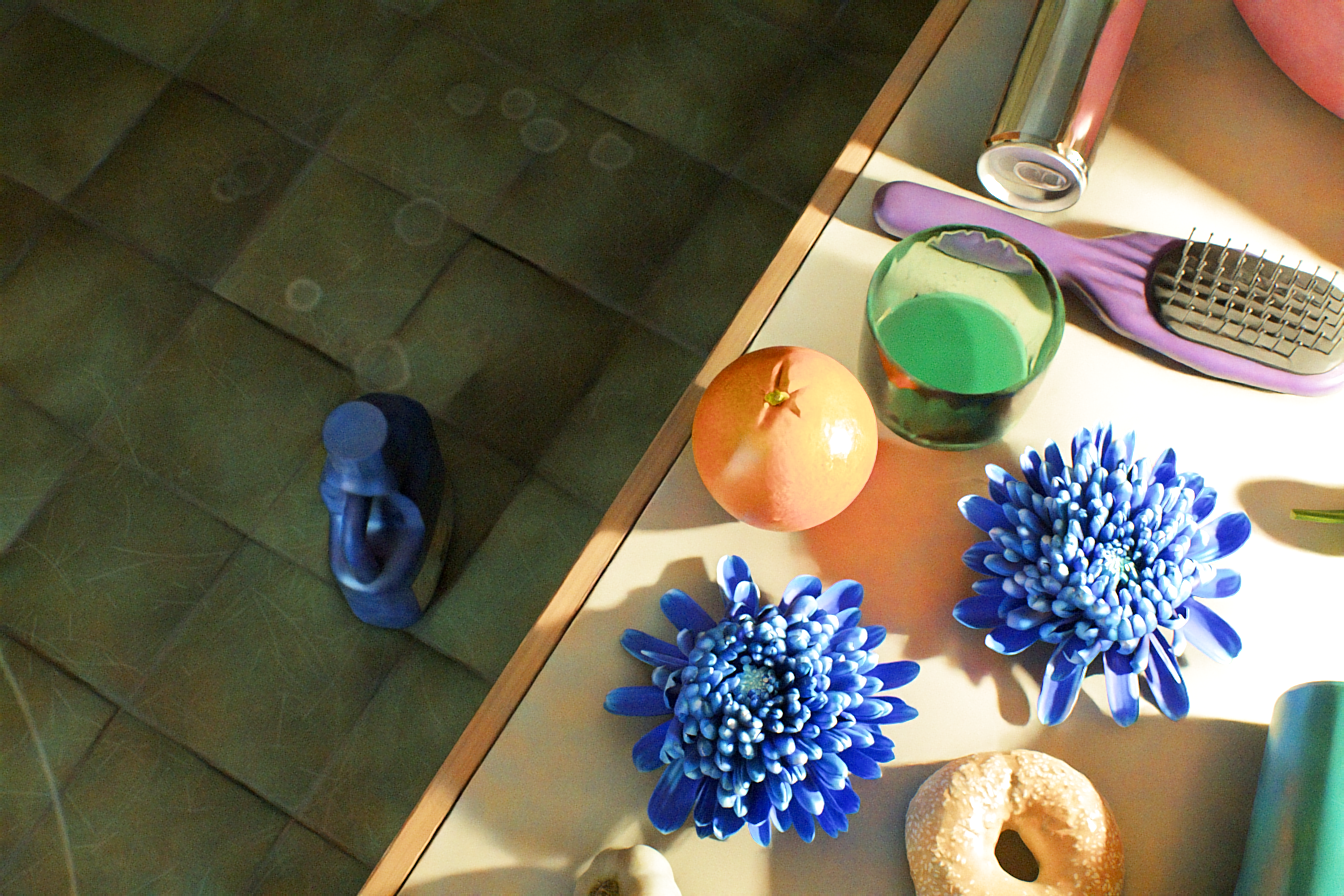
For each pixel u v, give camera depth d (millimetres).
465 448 1763
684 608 737
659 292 1833
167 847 1602
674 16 1980
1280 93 848
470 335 1815
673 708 707
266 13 1990
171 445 1769
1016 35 864
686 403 784
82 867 1596
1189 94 848
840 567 750
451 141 1915
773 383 703
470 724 725
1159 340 777
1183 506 725
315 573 1711
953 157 835
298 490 1746
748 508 713
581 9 1986
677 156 1902
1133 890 693
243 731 1646
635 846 675
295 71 1956
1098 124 791
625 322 1820
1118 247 794
